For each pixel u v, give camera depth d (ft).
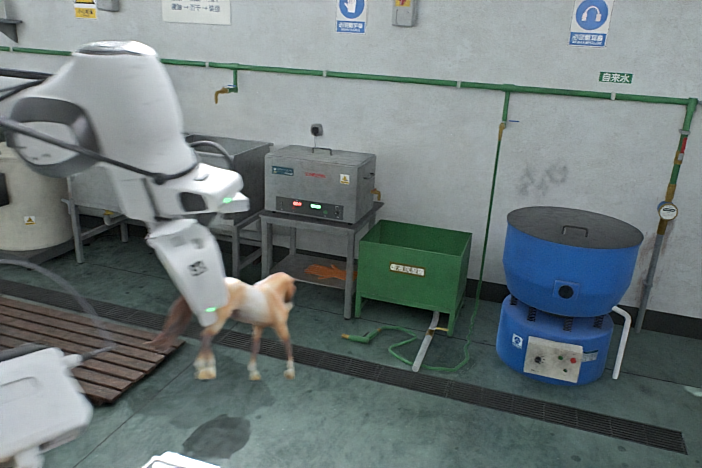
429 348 9.965
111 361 8.841
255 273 12.583
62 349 9.101
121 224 13.711
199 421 7.845
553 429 8.065
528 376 9.257
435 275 10.074
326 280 11.023
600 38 9.775
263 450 7.375
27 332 9.512
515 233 8.930
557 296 8.487
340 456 7.343
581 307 8.601
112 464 7.012
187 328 10.251
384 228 11.594
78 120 1.877
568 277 8.410
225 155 2.209
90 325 9.841
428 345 9.846
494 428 8.021
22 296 11.024
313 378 8.940
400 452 7.468
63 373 1.605
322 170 10.123
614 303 8.778
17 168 11.737
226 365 9.157
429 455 7.443
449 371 9.284
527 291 8.900
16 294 11.143
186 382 8.674
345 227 10.229
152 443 7.394
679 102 9.513
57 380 1.582
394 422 8.034
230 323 10.439
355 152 10.938
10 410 1.474
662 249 10.484
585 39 9.851
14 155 11.711
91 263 12.645
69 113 1.871
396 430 7.875
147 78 1.880
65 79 1.887
